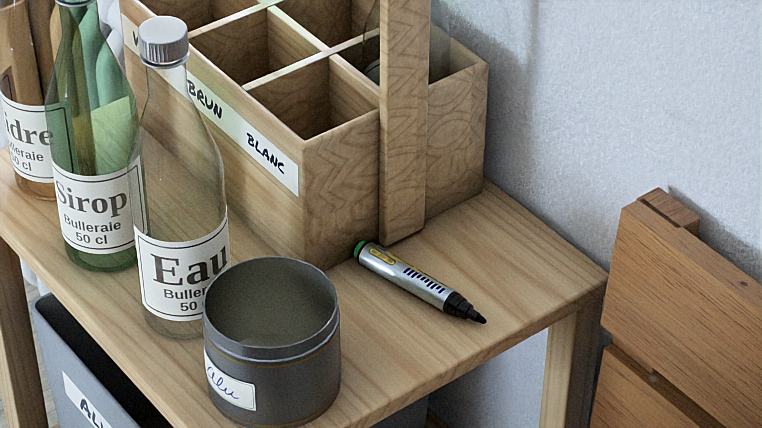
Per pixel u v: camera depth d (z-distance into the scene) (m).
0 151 1.457
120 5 1.417
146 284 1.260
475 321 1.293
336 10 1.448
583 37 1.272
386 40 1.234
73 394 1.503
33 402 1.602
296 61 1.392
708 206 1.232
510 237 1.377
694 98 1.198
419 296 1.314
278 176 1.302
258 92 1.318
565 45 1.294
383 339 1.288
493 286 1.333
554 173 1.373
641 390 1.305
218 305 1.240
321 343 1.187
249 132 1.313
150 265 1.242
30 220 1.390
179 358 1.272
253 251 1.363
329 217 1.314
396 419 1.586
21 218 1.391
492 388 1.593
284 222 1.327
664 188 1.265
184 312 1.264
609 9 1.235
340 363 1.247
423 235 1.379
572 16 1.273
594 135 1.309
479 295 1.326
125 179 1.290
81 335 1.562
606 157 1.308
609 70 1.263
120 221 1.310
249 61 1.417
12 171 1.437
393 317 1.306
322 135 1.265
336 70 1.344
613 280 1.271
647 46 1.217
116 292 1.326
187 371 1.262
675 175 1.249
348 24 1.466
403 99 1.279
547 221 1.408
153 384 1.252
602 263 1.368
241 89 1.307
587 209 1.355
